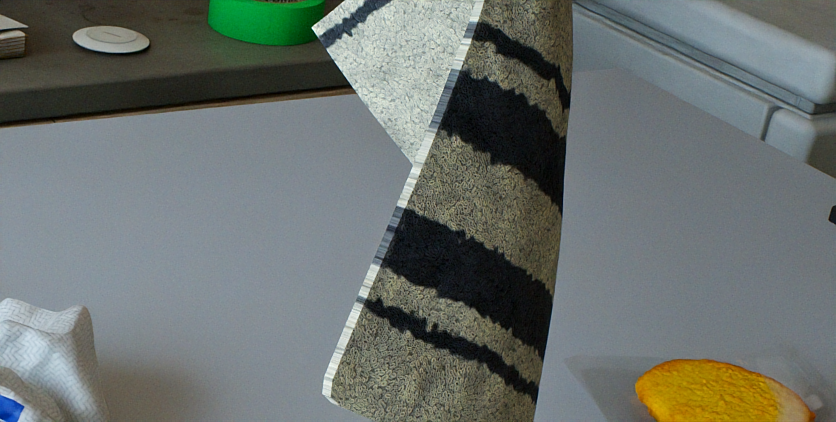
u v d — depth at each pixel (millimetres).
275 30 1604
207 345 989
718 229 1199
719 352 1035
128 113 1525
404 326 471
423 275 470
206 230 1127
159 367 962
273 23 1601
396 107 562
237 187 1194
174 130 1277
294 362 980
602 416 955
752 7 1813
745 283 1124
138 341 987
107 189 1172
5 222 1112
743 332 1061
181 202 1163
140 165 1214
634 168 1287
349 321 466
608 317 1064
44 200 1148
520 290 494
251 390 948
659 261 1143
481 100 464
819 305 1104
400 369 473
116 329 997
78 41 1559
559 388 979
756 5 1821
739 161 1318
